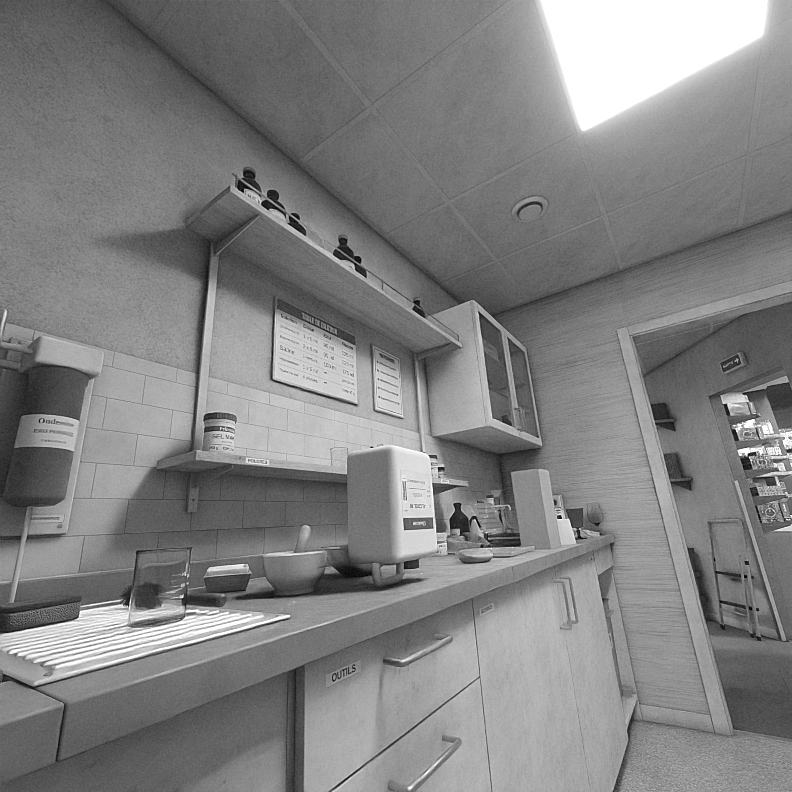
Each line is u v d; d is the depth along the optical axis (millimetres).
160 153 1221
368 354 1868
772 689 2375
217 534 1092
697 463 3983
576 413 2634
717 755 1777
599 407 2564
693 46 1386
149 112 1221
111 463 927
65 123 1020
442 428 2138
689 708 2030
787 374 3029
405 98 1512
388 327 1881
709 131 1722
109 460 925
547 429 2717
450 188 1931
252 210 1156
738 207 2171
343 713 568
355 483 884
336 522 1455
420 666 726
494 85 1487
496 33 1328
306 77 1422
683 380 4108
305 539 919
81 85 1074
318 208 1804
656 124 1676
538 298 2942
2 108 918
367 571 1041
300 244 1304
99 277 1005
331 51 1350
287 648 490
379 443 1766
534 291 2852
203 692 404
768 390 6908
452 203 2021
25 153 935
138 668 396
